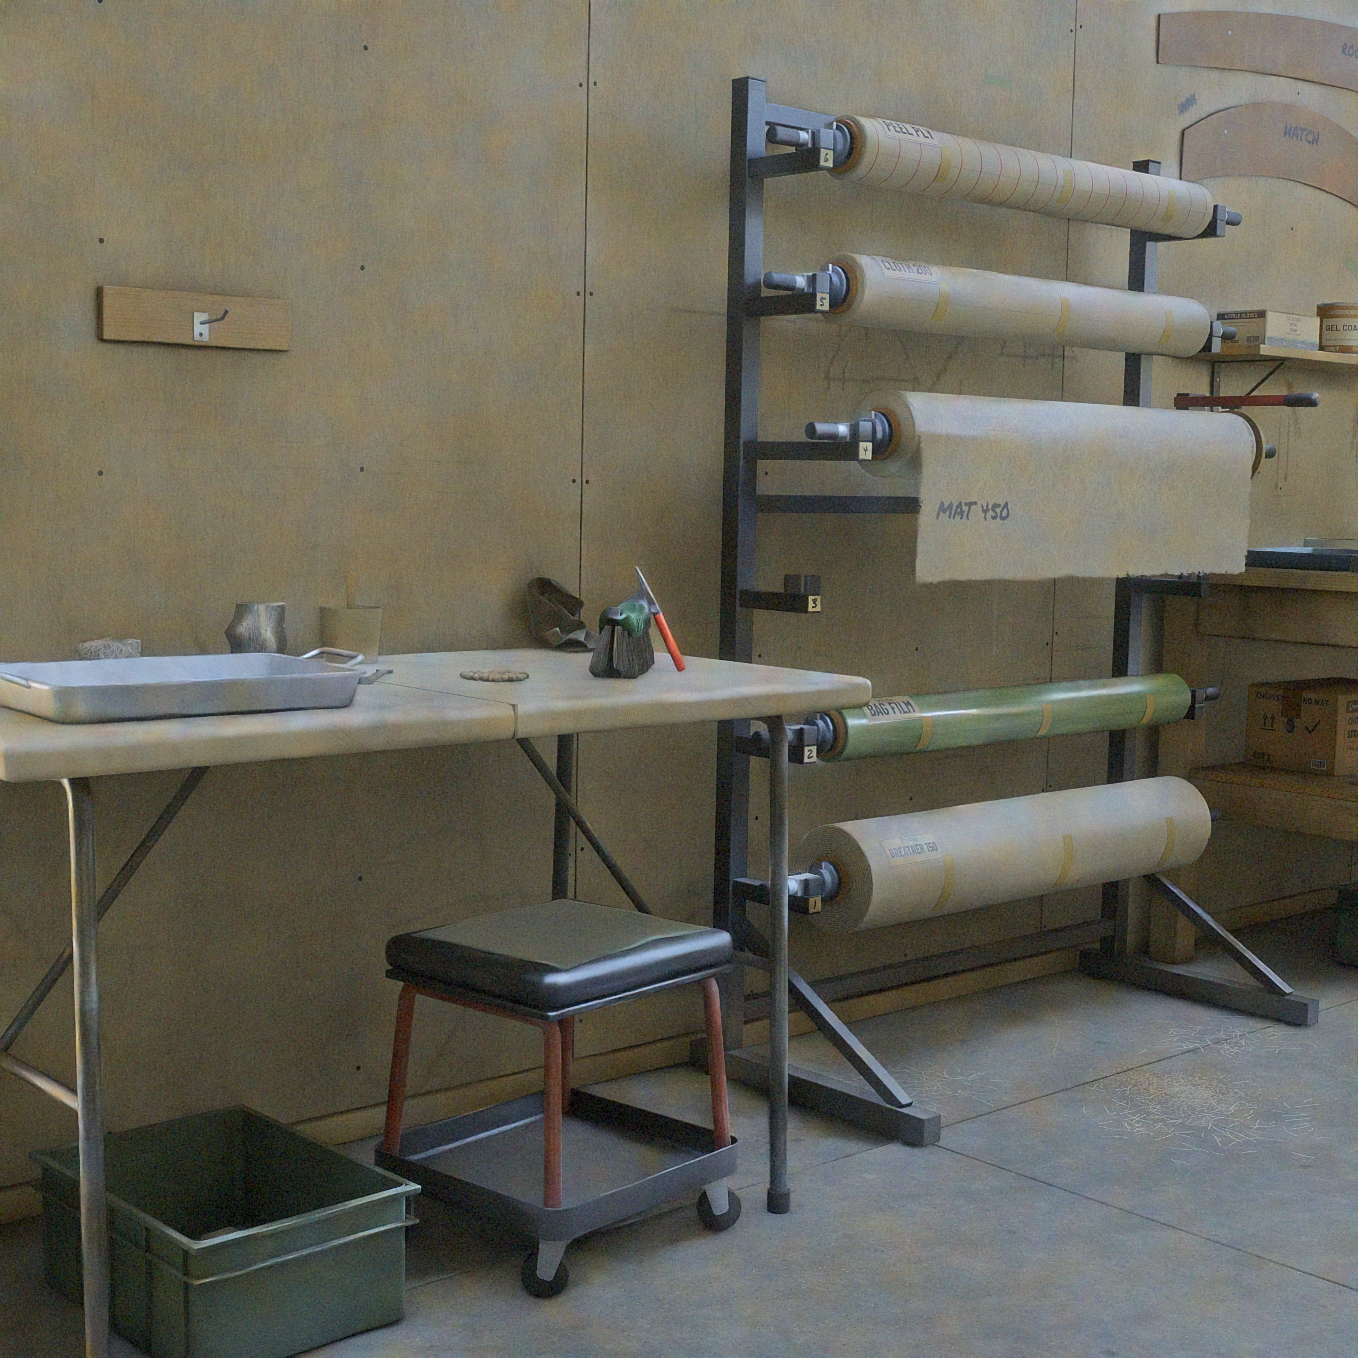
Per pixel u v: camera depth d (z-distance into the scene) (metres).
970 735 3.384
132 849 2.693
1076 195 3.440
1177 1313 2.417
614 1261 2.546
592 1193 2.549
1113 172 3.513
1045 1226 2.696
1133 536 3.434
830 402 3.506
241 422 2.744
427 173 2.907
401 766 2.972
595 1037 3.276
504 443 3.044
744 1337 2.327
